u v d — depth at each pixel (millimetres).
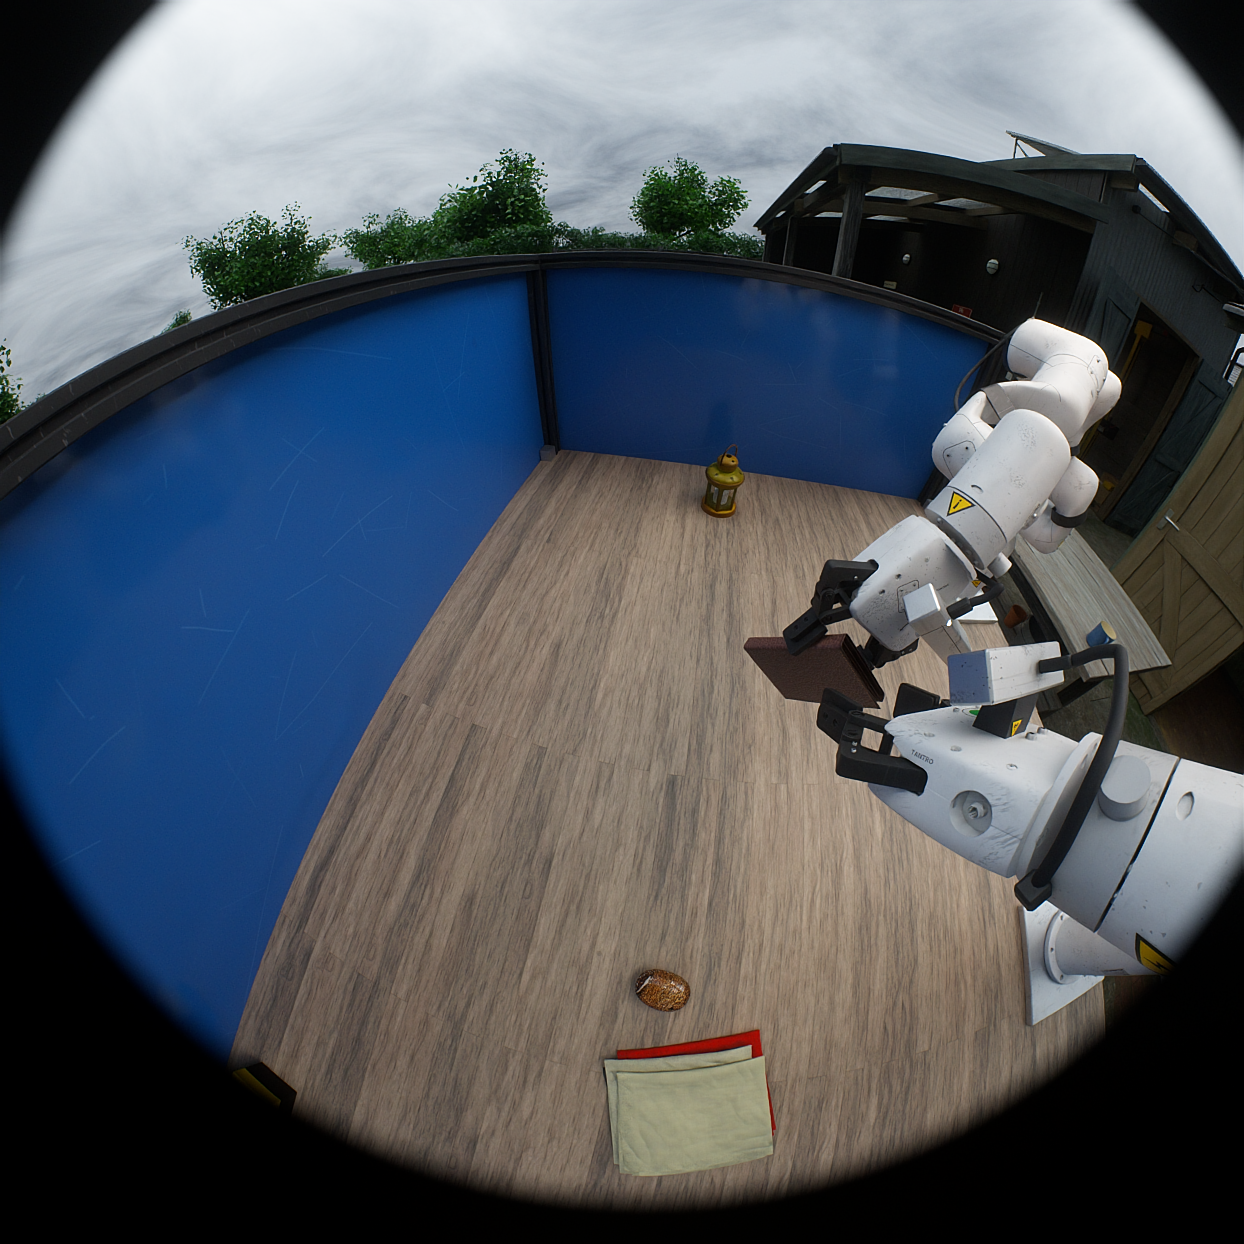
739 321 765
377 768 360
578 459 1048
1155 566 876
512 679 514
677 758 431
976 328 590
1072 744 74
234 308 161
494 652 549
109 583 88
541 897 271
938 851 271
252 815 177
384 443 436
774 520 856
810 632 269
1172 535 762
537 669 533
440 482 587
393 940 182
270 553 266
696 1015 158
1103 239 993
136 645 106
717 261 656
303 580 313
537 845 324
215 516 198
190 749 134
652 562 735
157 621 131
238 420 212
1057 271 1514
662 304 772
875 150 1354
